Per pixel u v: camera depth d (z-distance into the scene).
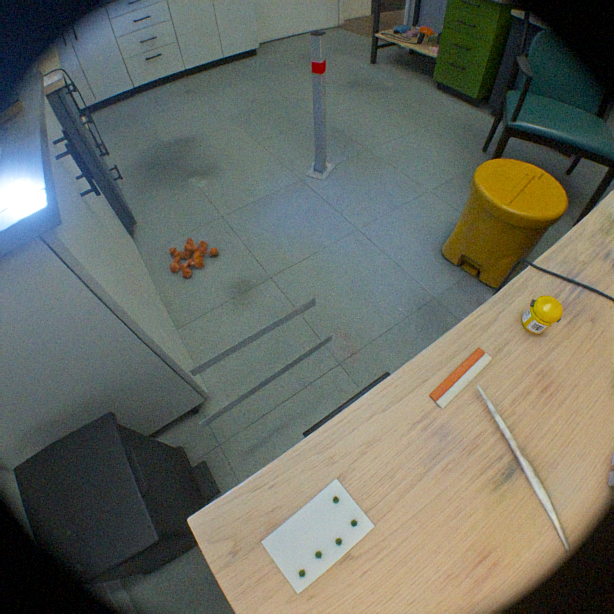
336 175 1.786
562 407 0.322
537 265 0.431
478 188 1.095
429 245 1.466
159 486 0.683
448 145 1.927
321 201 1.668
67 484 0.559
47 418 0.643
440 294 1.314
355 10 3.665
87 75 2.252
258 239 1.535
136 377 0.738
